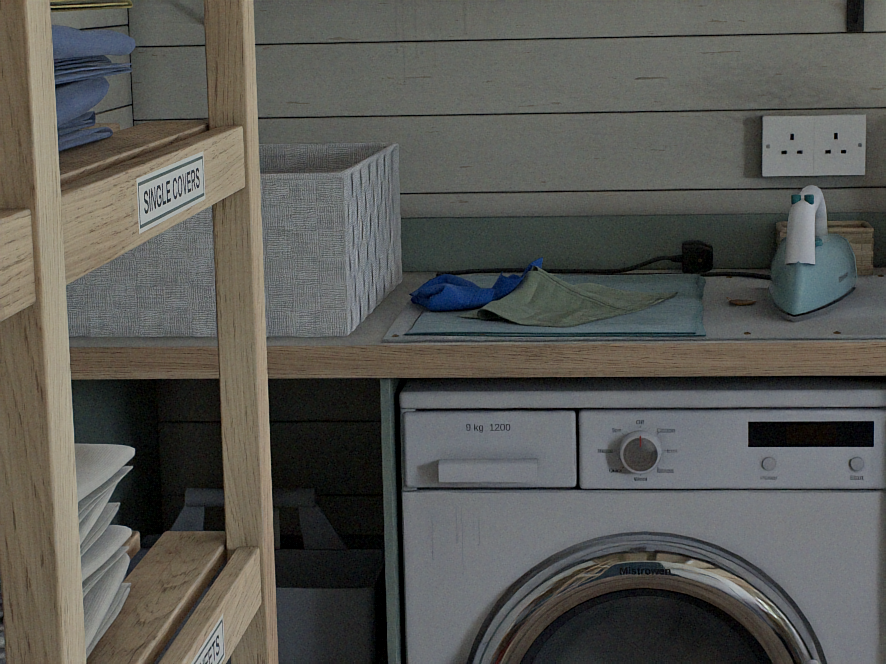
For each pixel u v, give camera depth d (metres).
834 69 2.951
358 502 3.125
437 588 2.551
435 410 2.520
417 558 2.547
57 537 1.065
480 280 2.884
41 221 1.040
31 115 1.027
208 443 3.130
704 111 2.979
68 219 1.104
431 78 3.004
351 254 2.530
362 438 3.107
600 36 2.972
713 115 2.977
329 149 2.924
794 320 2.499
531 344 2.423
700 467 2.491
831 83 2.954
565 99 2.992
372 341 2.464
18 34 1.020
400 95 3.012
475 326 2.505
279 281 2.499
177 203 1.366
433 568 2.547
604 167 3.004
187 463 3.138
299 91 3.025
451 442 2.513
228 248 1.620
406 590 2.555
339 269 2.487
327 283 2.493
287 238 2.488
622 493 2.509
